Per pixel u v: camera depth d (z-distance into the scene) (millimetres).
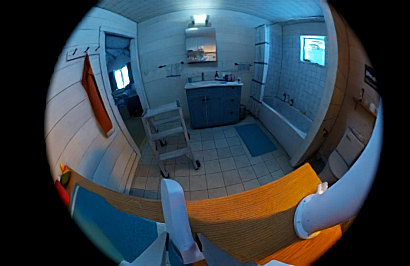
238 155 1350
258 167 1154
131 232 70
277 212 129
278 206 140
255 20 1106
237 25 1192
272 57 1611
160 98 1812
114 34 436
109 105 727
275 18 901
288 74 1611
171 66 1440
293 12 451
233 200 173
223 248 82
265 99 2113
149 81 1563
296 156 988
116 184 627
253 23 1155
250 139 1599
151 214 131
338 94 446
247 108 2259
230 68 1710
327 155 871
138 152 1267
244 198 174
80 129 294
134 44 976
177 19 982
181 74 1635
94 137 477
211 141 1611
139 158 1261
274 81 1954
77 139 246
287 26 981
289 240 58
